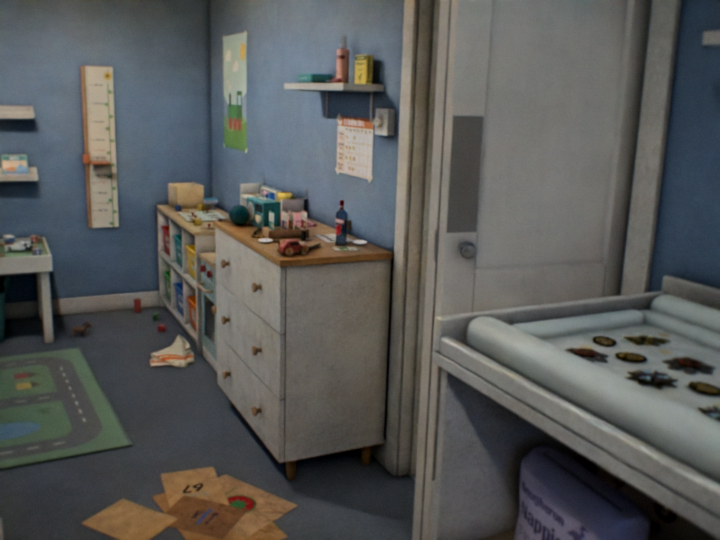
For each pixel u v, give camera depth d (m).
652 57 1.462
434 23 2.277
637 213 1.527
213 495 2.437
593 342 1.252
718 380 1.094
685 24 1.405
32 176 4.027
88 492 2.435
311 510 2.376
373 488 2.523
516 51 1.414
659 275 1.507
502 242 1.497
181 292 4.046
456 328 1.246
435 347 1.248
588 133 1.509
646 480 0.848
